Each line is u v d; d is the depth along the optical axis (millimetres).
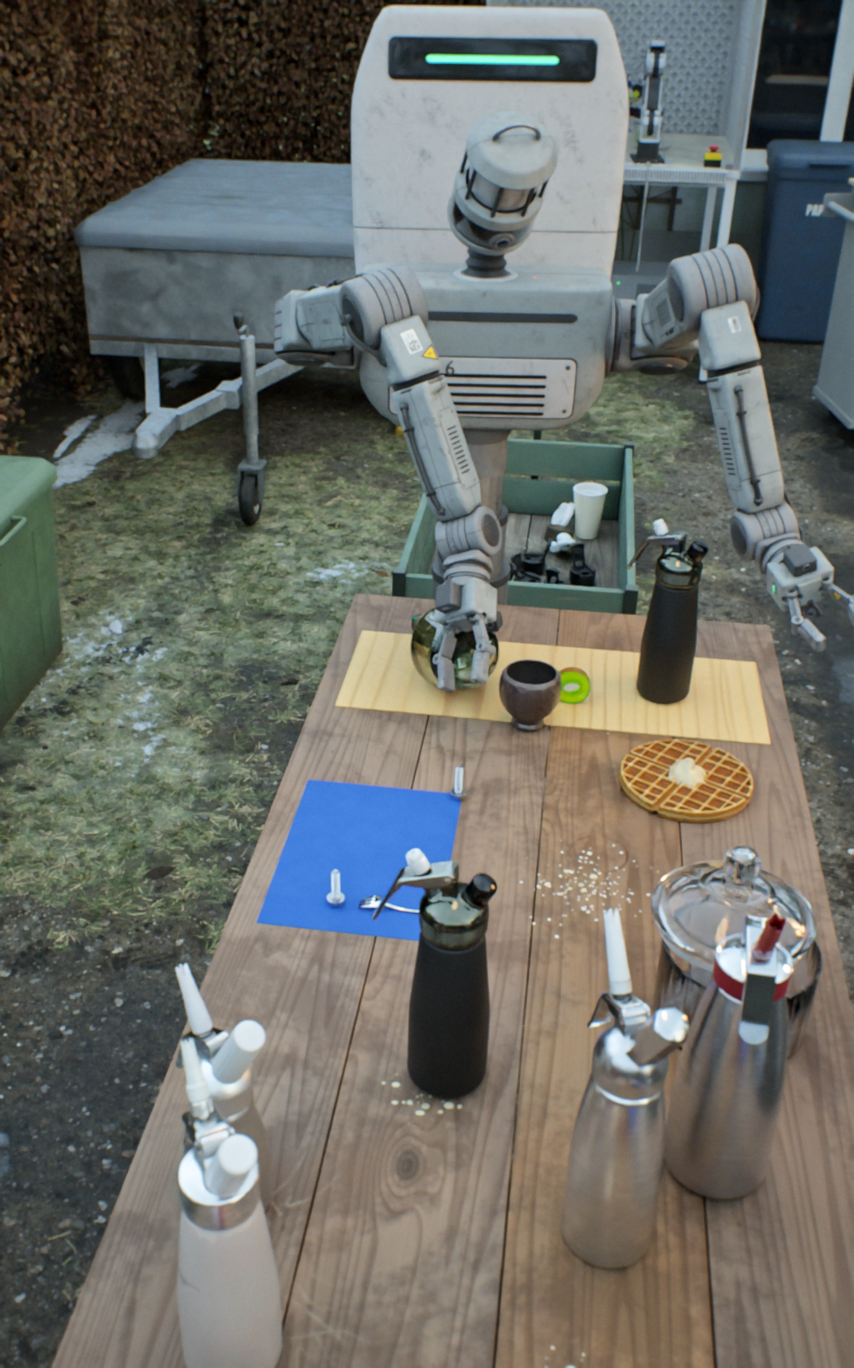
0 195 4608
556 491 3640
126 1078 2297
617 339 2096
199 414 4088
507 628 2155
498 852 1637
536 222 2149
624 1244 1115
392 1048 1352
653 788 1736
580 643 2113
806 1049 1357
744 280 1716
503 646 2096
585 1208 1106
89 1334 1076
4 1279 1956
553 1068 1330
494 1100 1294
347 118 7077
